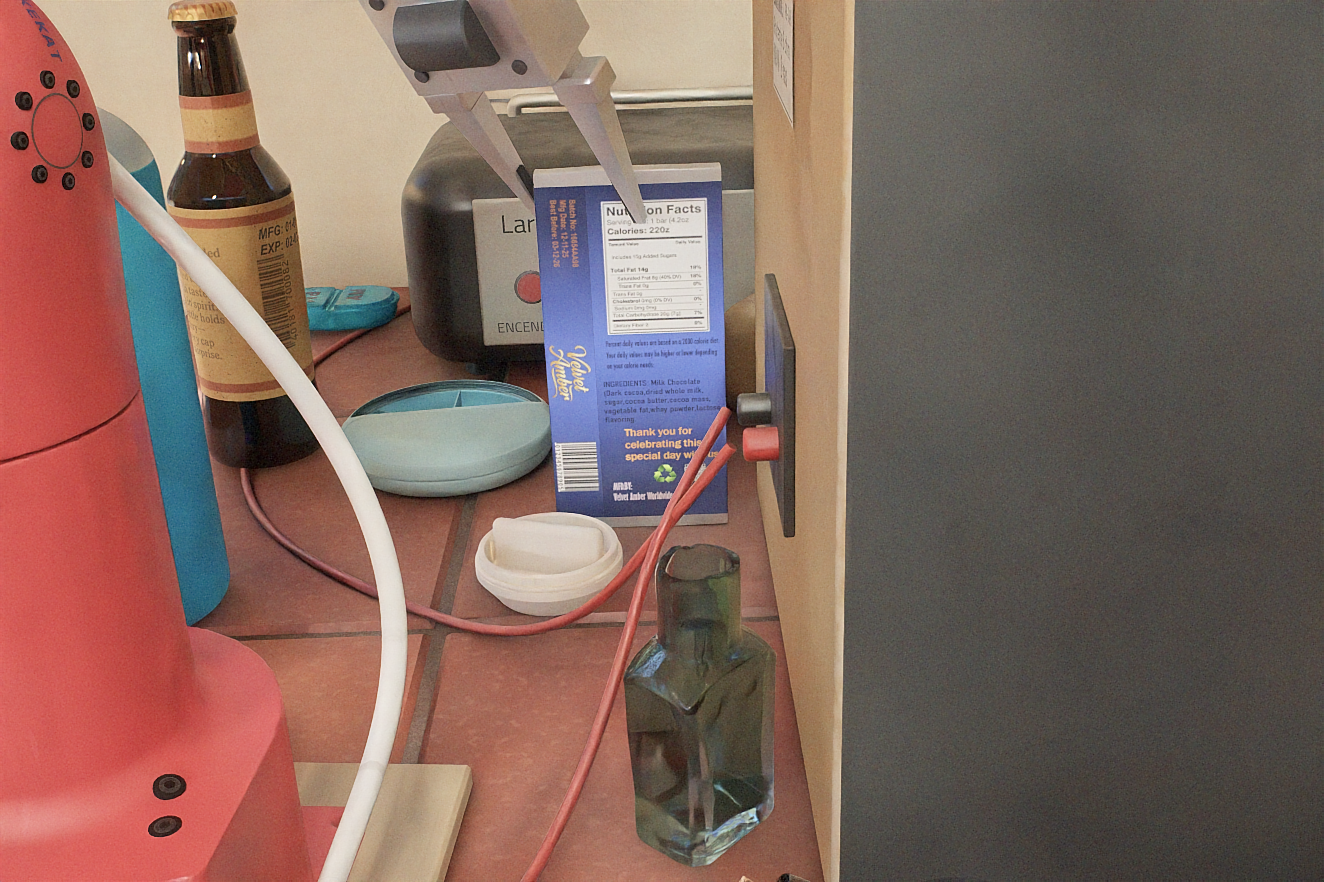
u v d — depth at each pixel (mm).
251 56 986
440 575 656
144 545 370
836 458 376
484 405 759
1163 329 358
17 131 313
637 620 516
